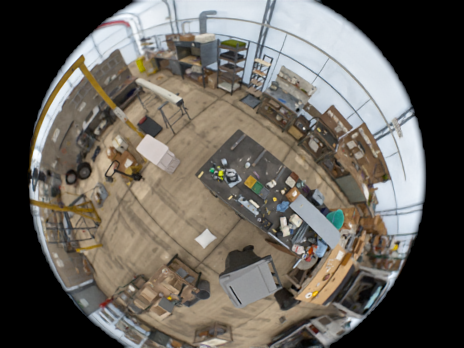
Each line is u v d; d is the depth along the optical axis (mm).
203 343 927
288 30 1056
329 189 2903
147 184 2673
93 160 2626
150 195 2621
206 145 2964
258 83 2620
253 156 1974
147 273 2133
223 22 1496
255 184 1873
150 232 2424
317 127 2303
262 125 3191
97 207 2196
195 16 1347
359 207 2575
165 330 1406
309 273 2148
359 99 1251
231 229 2575
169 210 2580
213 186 1836
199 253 2405
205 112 3192
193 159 2870
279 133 3171
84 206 2294
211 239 2419
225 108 3257
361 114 1468
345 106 1749
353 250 1546
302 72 1948
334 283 1390
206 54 2227
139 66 3347
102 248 2082
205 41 1814
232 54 2134
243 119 3198
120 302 1512
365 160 1903
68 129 1394
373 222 2131
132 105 3224
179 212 2587
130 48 3113
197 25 1772
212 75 3099
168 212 2569
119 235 2296
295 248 1575
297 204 1798
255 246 2503
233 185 1842
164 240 2412
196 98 3313
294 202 1829
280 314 1915
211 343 940
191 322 1751
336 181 2823
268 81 2905
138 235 2371
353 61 633
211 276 2279
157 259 2276
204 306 2008
